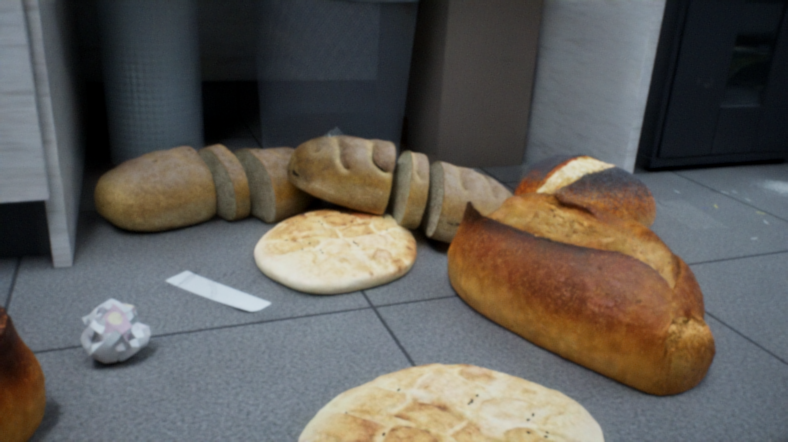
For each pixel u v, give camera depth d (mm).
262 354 612
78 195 915
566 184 845
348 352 624
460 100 1131
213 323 657
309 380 580
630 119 965
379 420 494
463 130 1153
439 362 618
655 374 578
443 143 1147
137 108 1029
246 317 671
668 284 596
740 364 645
